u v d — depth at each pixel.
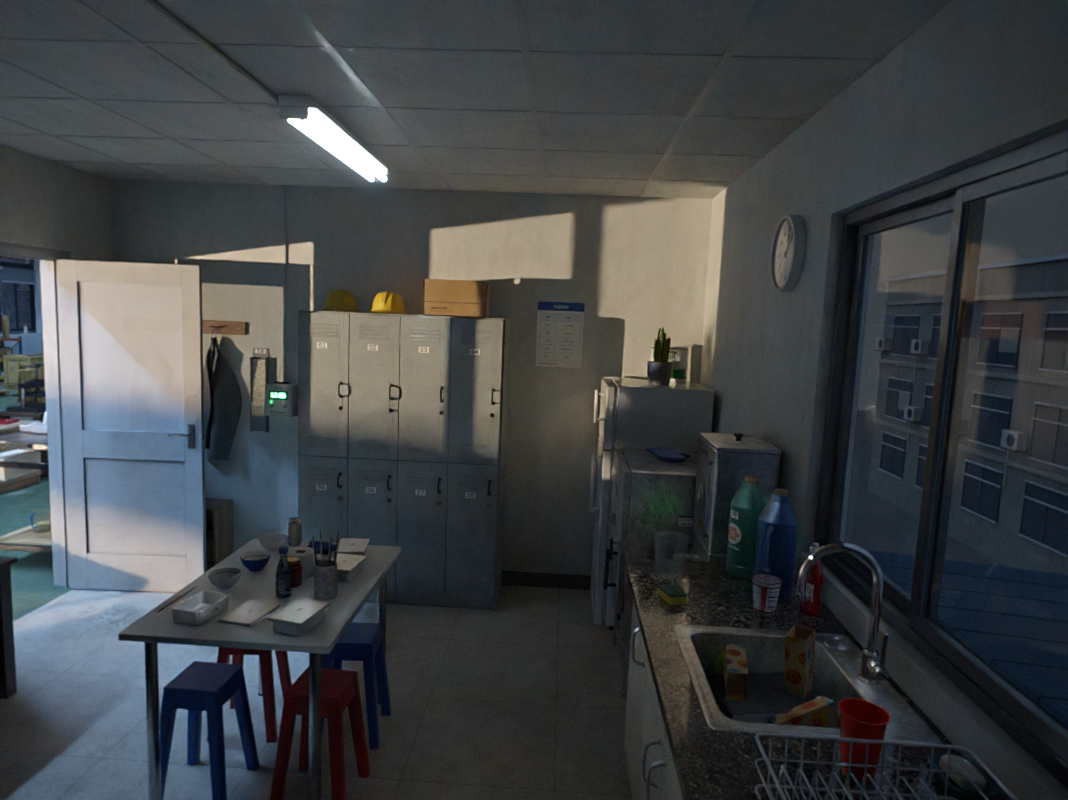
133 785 2.601
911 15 1.751
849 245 2.338
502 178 3.984
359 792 2.614
